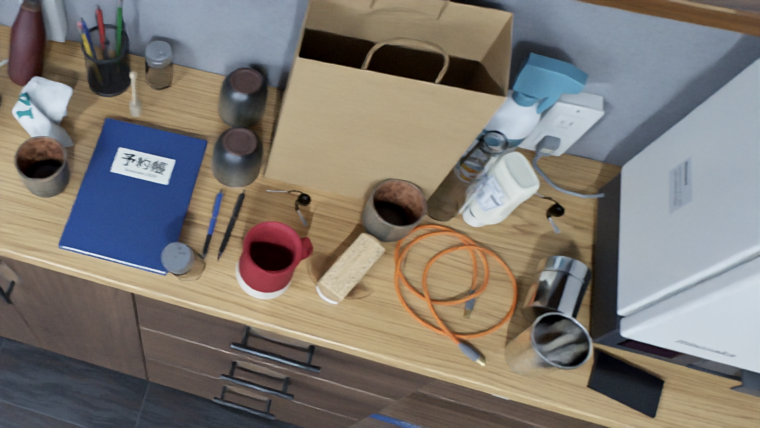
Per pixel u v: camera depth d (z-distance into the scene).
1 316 1.560
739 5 0.544
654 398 0.907
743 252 0.690
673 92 0.906
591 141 1.038
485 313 0.971
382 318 0.972
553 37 0.883
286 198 1.057
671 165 0.854
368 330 0.965
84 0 1.096
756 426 0.896
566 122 0.972
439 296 0.983
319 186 1.053
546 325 0.904
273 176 1.062
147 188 1.052
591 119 0.953
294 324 0.972
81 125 1.125
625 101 0.945
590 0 0.572
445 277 0.995
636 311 0.861
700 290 0.740
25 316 1.481
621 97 0.941
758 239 0.674
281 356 1.034
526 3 0.849
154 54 1.081
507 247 1.012
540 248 1.010
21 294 1.310
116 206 1.041
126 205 1.041
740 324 0.751
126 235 1.020
